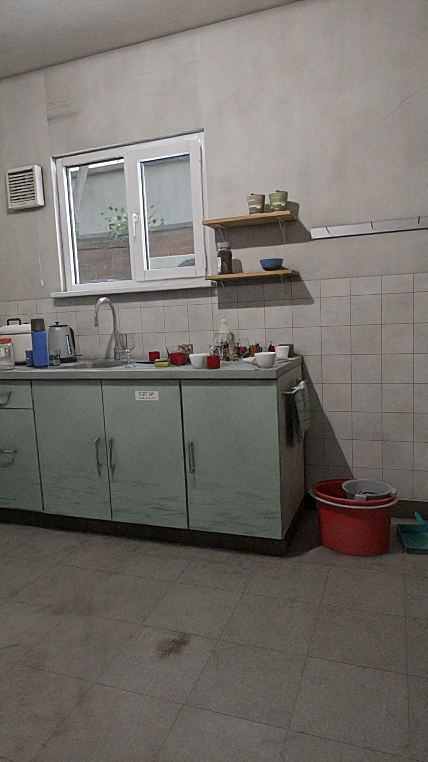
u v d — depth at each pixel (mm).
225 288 2761
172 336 2910
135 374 2309
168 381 2276
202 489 2293
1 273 3275
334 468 2692
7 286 3273
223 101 2632
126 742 1306
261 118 2578
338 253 2540
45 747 1302
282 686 1475
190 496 2319
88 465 2492
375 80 2375
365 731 1303
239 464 2213
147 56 2738
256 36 2530
